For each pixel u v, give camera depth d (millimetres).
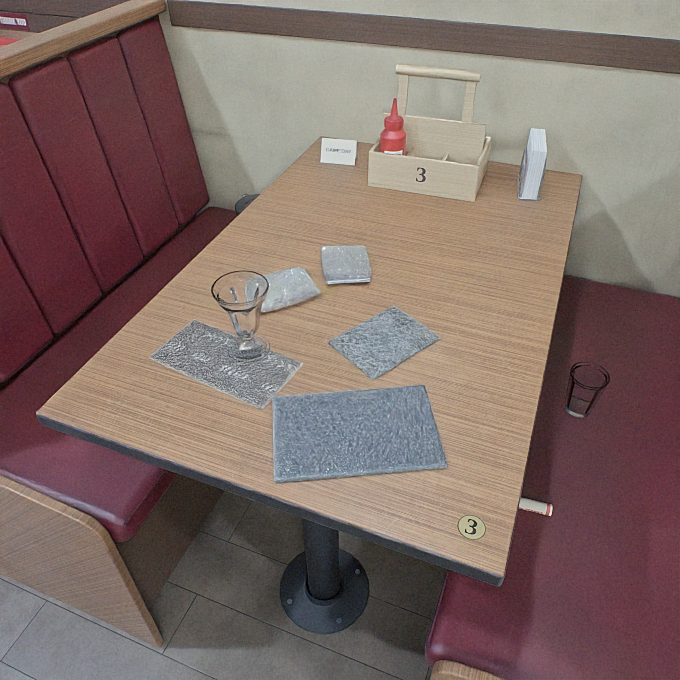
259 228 1275
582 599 934
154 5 1527
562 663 864
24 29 1784
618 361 1341
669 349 1368
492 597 940
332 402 878
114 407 890
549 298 1072
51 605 1420
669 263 1500
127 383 928
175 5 1562
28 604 1423
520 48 1318
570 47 1280
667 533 1017
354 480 784
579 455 1146
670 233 1453
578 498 1073
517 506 753
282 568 1483
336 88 1546
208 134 1788
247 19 1513
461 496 763
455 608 928
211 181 1896
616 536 1015
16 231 1270
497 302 1066
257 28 1517
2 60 1168
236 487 788
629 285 1578
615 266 1560
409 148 1405
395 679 1285
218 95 1691
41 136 1296
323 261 1142
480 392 900
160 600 1426
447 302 1069
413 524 734
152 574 1285
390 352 965
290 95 1607
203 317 1048
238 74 1627
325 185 1419
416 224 1276
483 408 876
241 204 1605
